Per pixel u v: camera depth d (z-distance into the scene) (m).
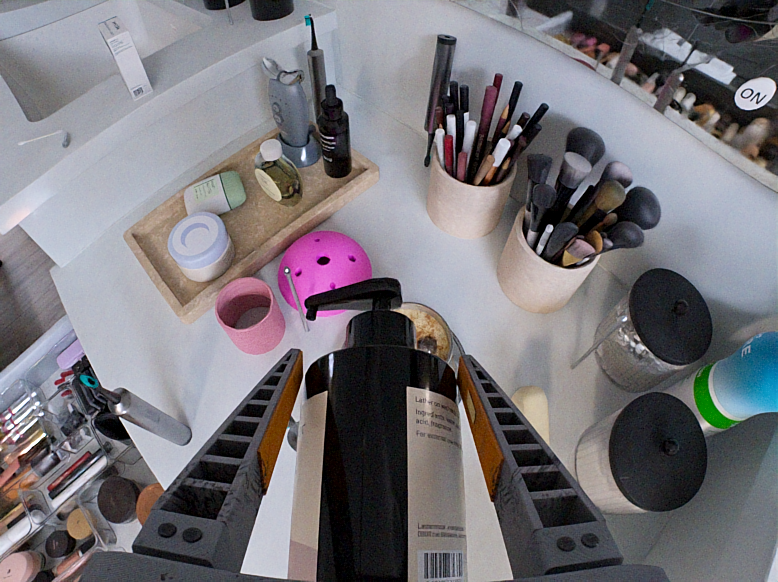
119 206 0.552
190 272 0.482
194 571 0.064
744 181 0.297
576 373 0.453
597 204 0.373
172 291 0.493
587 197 0.412
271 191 0.526
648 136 0.354
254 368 0.461
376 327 0.192
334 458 0.145
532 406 0.385
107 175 0.504
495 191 0.465
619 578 0.063
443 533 0.132
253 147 0.594
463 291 0.505
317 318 0.489
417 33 0.495
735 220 0.325
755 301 0.351
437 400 0.161
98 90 0.493
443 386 0.168
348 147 0.539
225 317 0.453
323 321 0.488
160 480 0.399
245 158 0.597
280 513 0.388
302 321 0.458
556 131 0.446
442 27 0.459
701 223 0.360
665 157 0.353
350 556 0.123
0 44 0.685
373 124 0.649
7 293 1.393
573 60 0.364
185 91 0.495
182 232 0.479
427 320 0.409
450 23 0.446
